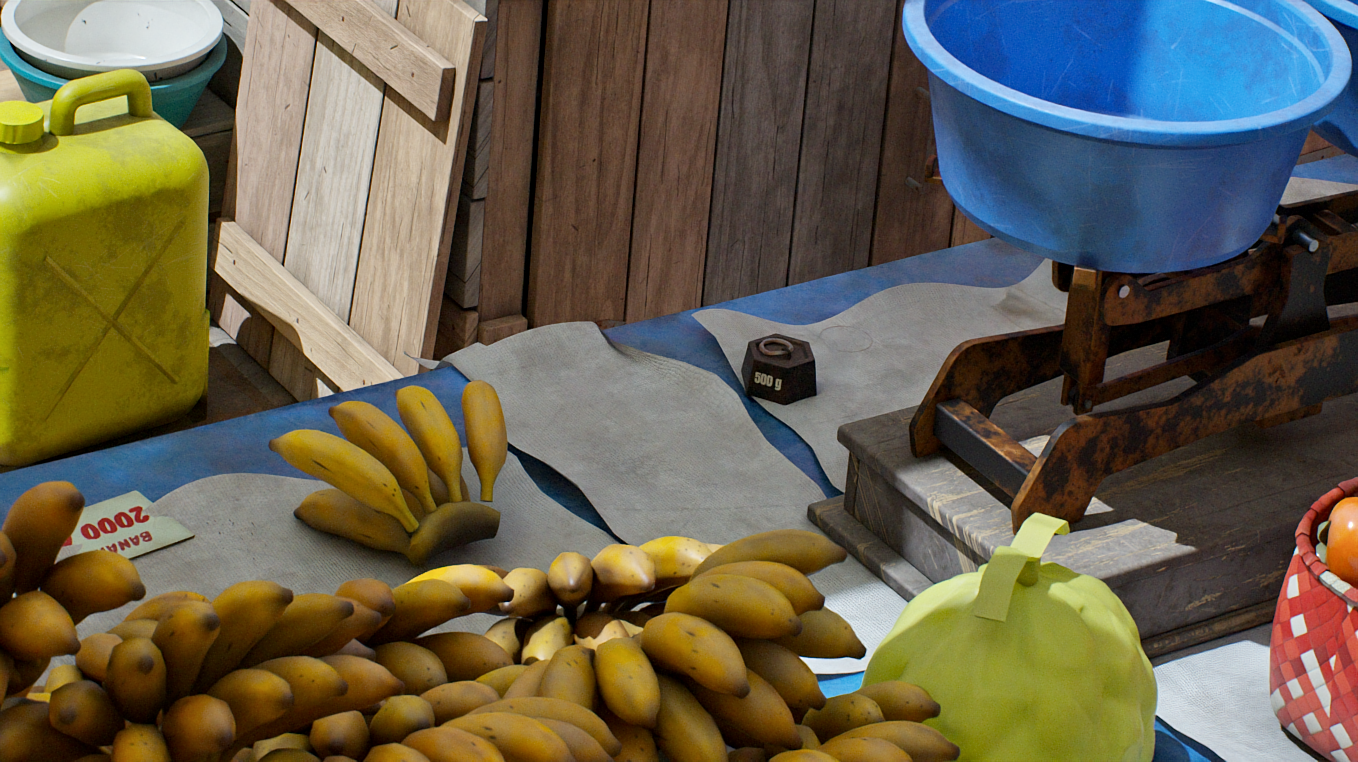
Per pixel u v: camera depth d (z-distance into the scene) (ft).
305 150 15.215
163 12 15.995
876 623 9.625
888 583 9.767
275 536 9.736
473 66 14.254
